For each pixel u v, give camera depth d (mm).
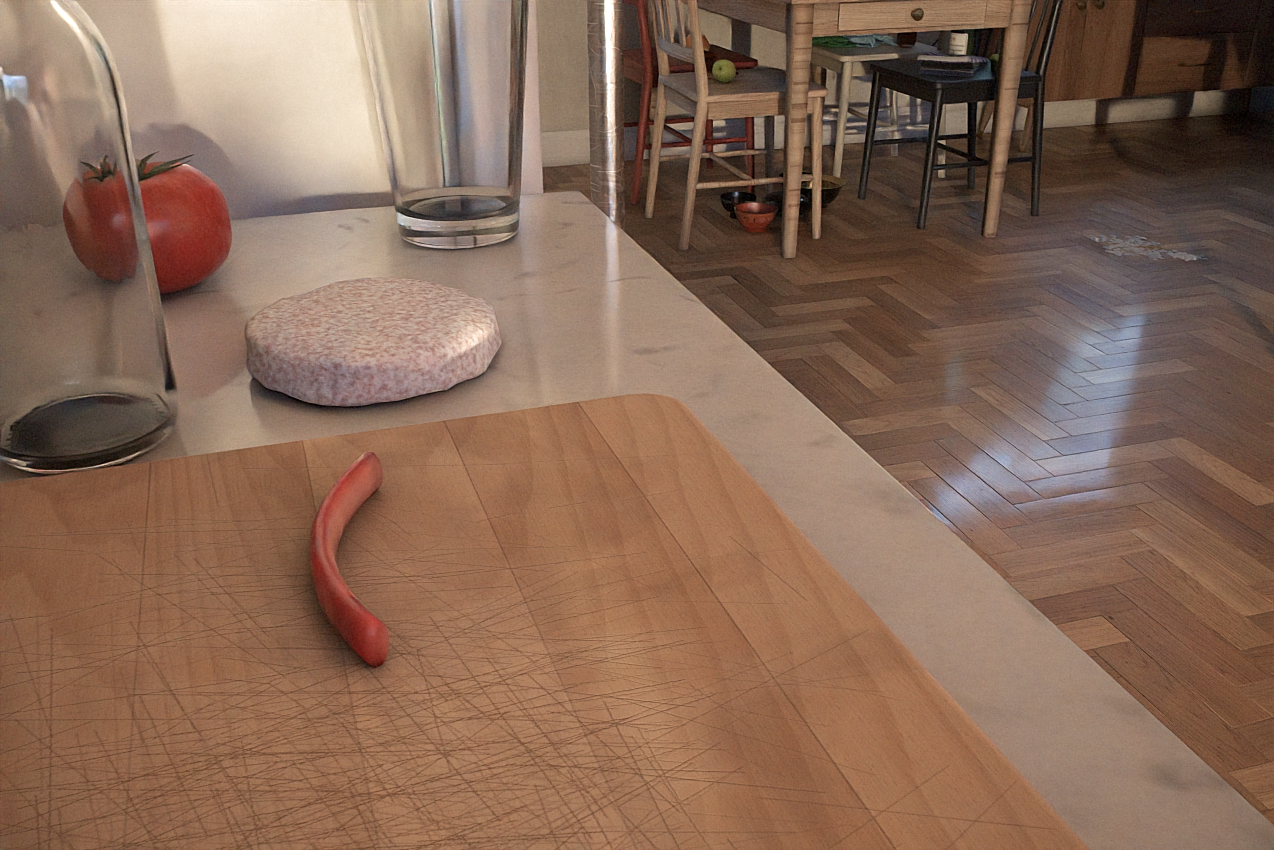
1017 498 2208
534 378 443
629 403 373
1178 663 1755
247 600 275
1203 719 1641
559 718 237
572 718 237
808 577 283
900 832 209
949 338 2941
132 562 291
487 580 282
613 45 722
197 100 633
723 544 296
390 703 241
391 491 322
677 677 248
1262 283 3301
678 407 370
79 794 218
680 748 229
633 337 480
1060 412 2547
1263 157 4667
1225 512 2156
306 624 267
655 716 237
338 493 298
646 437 351
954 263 3481
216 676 250
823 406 2584
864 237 3725
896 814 212
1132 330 2982
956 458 2356
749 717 237
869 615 268
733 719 236
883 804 215
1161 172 4458
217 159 649
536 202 669
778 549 294
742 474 330
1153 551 2037
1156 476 2282
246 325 446
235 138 647
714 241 3698
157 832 210
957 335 2959
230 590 279
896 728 233
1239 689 1699
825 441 393
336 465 336
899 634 296
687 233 3595
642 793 218
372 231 619
